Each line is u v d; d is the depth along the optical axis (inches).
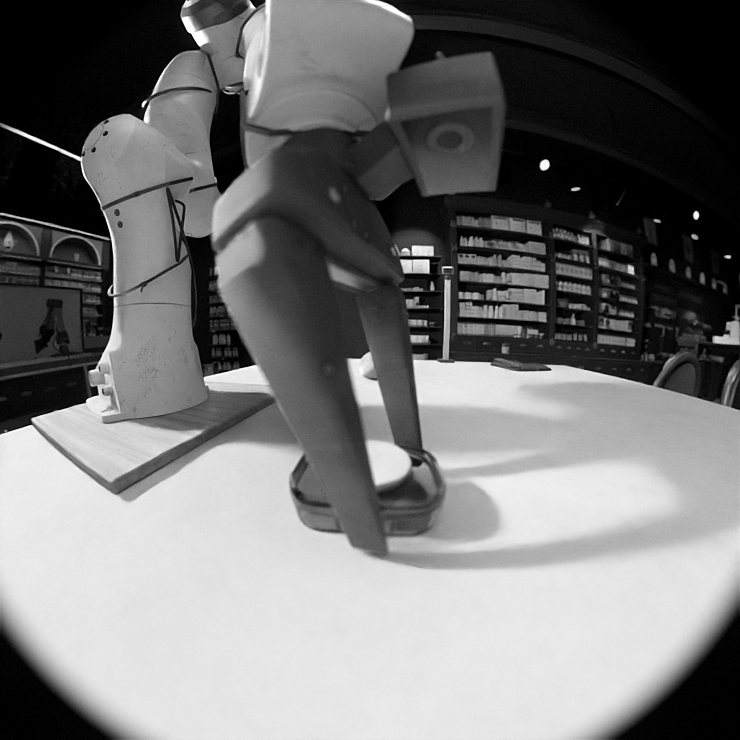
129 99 46.70
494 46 41.58
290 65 2.00
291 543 3.77
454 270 108.35
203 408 10.17
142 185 6.09
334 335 2.75
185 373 10.12
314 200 2.37
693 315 88.94
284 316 2.31
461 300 117.54
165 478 5.13
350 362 33.12
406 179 4.01
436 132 2.52
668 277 90.21
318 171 2.57
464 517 4.41
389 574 3.16
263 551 3.49
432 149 2.93
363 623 2.29
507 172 103.63
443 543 3.76
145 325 8.22
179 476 5.36
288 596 2.65
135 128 4.40
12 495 2.12
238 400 11.82
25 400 36.48
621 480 4.34
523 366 25.03
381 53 2.01
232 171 90.55
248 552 3.41
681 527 2.07
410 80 2.05
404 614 2.41
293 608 2.46
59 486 3.31
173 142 7.82
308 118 3.10
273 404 12.81
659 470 4.10
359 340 106.32
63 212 69.04
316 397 2.66
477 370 26.11
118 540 2.73
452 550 3.56
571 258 99.64
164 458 5.69
